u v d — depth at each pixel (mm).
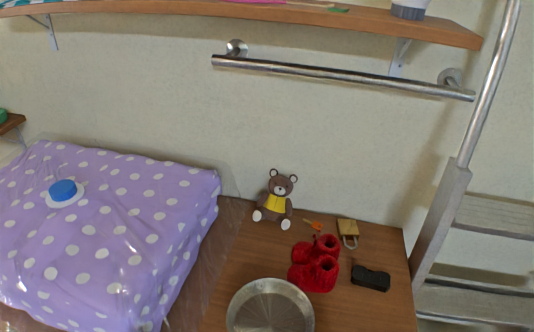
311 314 495
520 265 731
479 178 611
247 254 633
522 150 552
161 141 730
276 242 664
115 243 445
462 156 490
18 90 727
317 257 563
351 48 516
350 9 409
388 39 494
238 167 729
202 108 651
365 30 363
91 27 585
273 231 689
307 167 686
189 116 670
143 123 708
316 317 529
